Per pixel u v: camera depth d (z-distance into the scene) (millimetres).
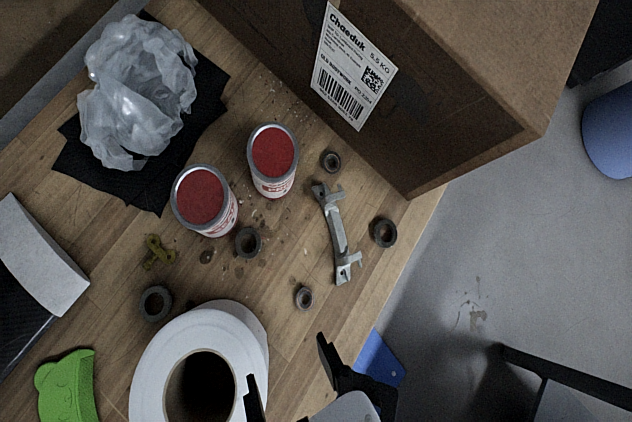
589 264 1653
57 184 419
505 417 1424
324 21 331
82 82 447
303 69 432
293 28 378
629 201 1778
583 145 1778
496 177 1626
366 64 336
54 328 392
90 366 387
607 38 1502
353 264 482
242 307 418
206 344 327
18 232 386
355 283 478
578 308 1595
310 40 373
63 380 378
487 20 264
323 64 390
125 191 431
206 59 487
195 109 468
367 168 513
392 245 488
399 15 264
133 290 416
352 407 217
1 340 362
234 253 450
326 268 473
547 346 1525
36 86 681
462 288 1485
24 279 375
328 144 506
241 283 445
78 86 445
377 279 485
